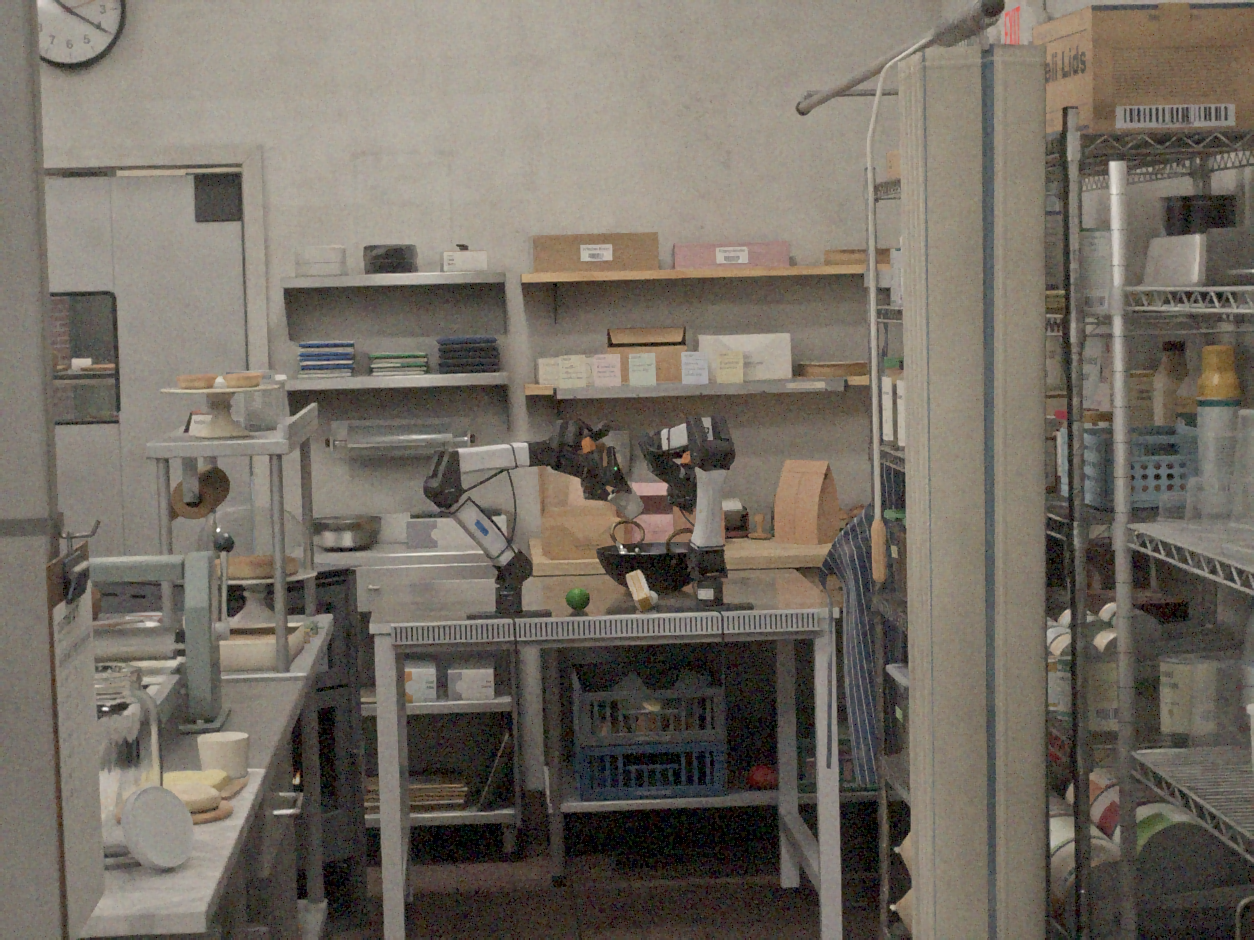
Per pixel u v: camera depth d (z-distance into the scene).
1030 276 4.095
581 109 8.242
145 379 8.289
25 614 2.337
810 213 8.298
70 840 2.305
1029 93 4.085
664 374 8.099
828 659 6.484
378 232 8.233
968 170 4.117
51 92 8.157
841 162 8.293
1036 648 4.122
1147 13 4.279
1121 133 4.166
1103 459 4.367
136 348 8.282
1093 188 6.024
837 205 8.300
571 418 8.299
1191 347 5.498
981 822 4.179
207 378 5.552
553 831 7.668
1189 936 4.125
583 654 8.346
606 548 7.159
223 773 4.236
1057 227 5.745
